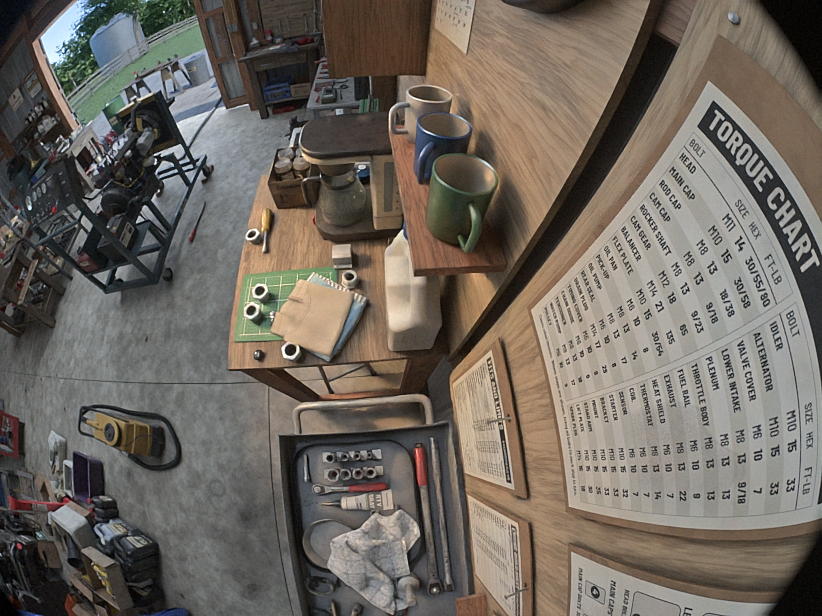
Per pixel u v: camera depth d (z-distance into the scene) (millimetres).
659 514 107
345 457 710
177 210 1897
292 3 1804
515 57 241
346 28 498
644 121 116
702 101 62
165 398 1488
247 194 2213
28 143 1304
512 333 378
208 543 1136
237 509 1257
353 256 869
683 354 113
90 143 2349
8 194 1486
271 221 926
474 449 533
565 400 242
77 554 548
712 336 91
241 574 1077
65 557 677
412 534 636
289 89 2589
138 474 1247
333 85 1510
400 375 1628
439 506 660
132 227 1439
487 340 474
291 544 572
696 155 81
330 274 838
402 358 750
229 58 2285
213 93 3366
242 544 1167
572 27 138
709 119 63
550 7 136
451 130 404
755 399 58
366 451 728
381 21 489
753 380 61
